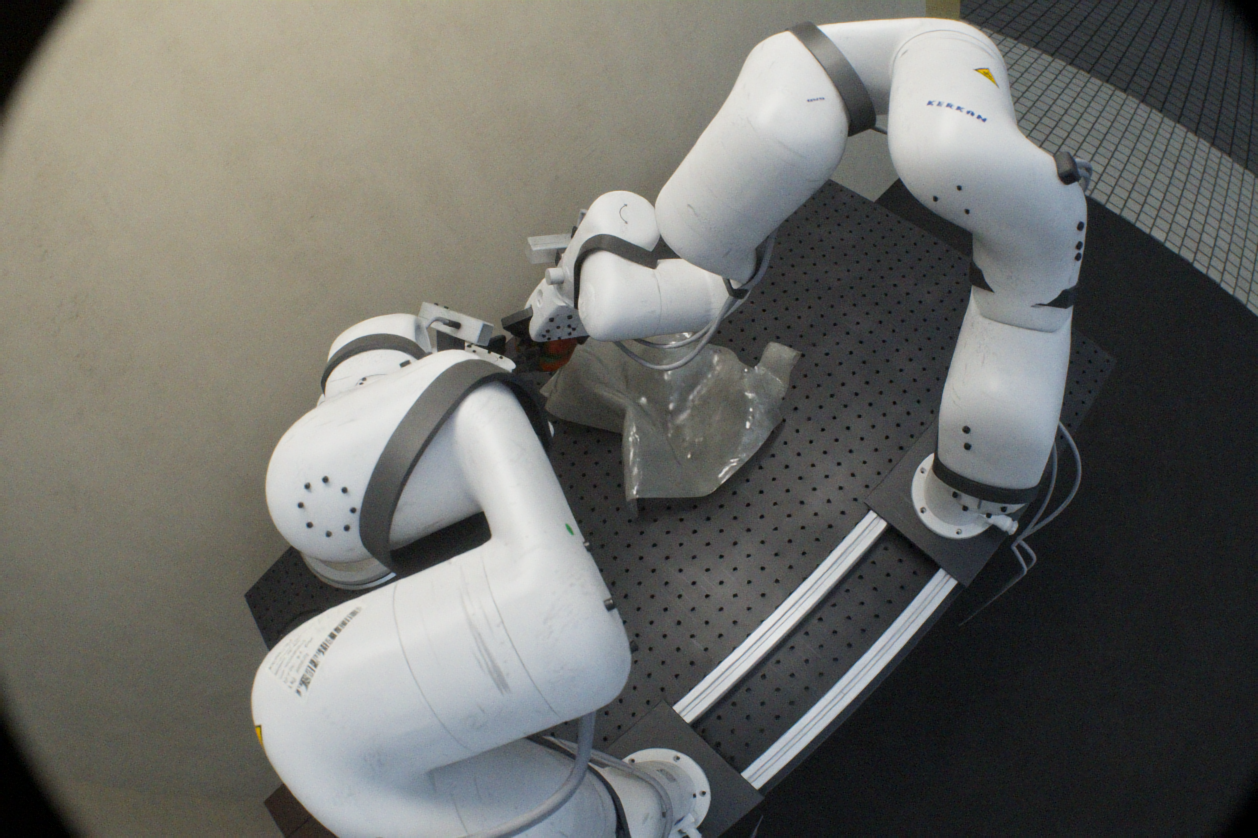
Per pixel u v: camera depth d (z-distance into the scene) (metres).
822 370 0.947
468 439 0.278
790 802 1.294
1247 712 1.005
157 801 1.073
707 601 0.825
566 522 0.268
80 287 0.568
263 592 0.978
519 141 0.988
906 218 2.016
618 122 1.109
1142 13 2.608
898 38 0.364
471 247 1.055
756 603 0.809
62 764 0.803
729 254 0.468
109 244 0.577
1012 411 0.394
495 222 1.059
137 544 0.823
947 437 0.462
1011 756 1.207
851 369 0.937
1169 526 1.339
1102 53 2.433
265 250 0.774
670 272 0.604
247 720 1.262
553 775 0.288
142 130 0.532
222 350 0.803
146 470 0.785
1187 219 1.767
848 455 0.876
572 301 0.708
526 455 0.277
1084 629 1.298
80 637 0.777
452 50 0.795
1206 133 2.041
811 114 0.356
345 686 0.215
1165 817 0.968
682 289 0.603
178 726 1.078
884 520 0.791
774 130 0.356
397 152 0.843
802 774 1.322
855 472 0.862
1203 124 2.071
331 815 0.203
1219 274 1.631
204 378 0.801
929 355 0.918
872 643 0.749
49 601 0.697
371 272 0.936
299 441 0.282
